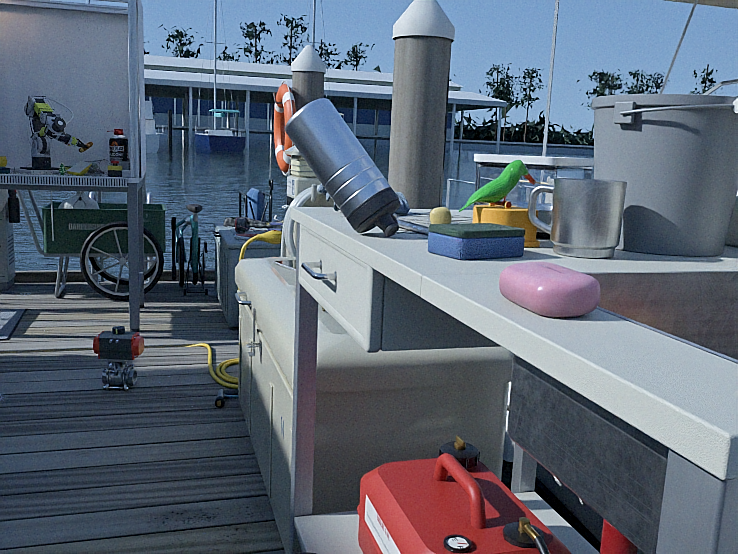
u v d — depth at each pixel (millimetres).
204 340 3663
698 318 758
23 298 4413
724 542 330
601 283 716
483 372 1597
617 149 879
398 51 2758
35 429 2473
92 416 2620
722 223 873
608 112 885
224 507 2002
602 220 799
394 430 1581
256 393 2212
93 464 2229
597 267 752
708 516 331
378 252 794
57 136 3633
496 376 1609
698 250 867
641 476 500
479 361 1591
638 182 864
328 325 1663
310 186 2984
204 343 3543
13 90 3962
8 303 4270
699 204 850
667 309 745
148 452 2331
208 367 3231
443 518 1089
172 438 2445
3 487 2060
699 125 825
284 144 4793
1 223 4532
